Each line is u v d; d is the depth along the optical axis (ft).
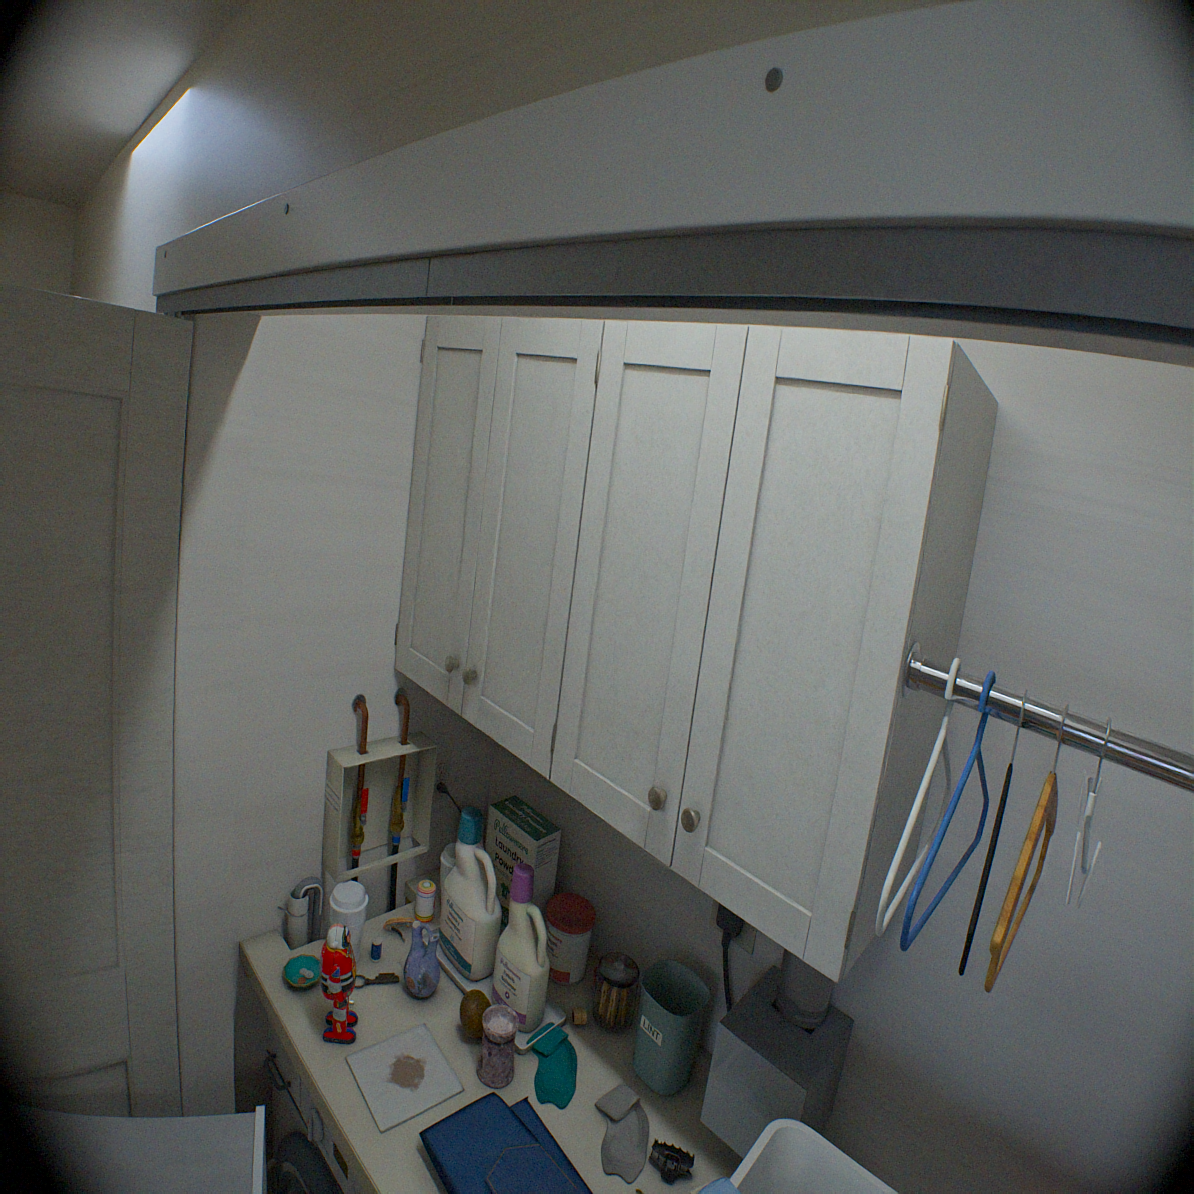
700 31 1.325
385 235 1.730
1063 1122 3.201
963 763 3.649
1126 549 3.099
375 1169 3.441
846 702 2.907
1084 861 1.961
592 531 3.915
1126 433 3.092
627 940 5.342
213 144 3.633
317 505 4.711
